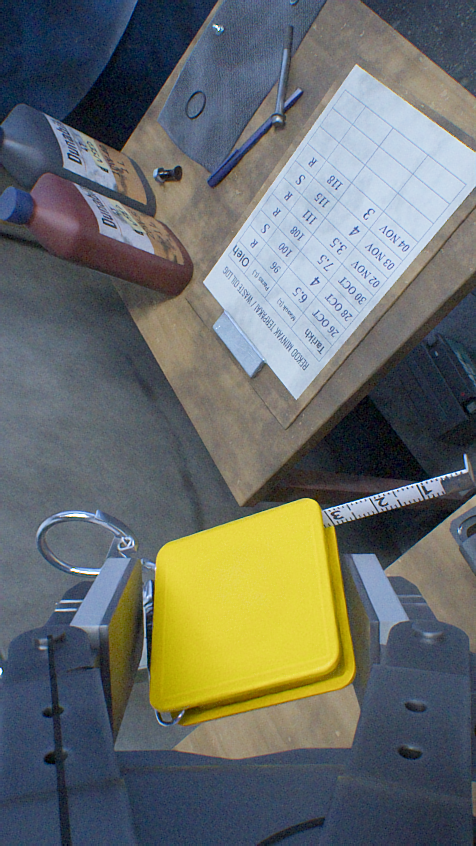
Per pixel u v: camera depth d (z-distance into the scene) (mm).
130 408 1093
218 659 140
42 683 91
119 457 988
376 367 689
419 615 133
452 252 651
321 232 744
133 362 1199
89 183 844
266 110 820
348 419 1462
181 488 1031
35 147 795
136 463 1003
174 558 161
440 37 1425
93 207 777
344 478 921
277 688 139
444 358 1100
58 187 760
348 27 757
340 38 762
